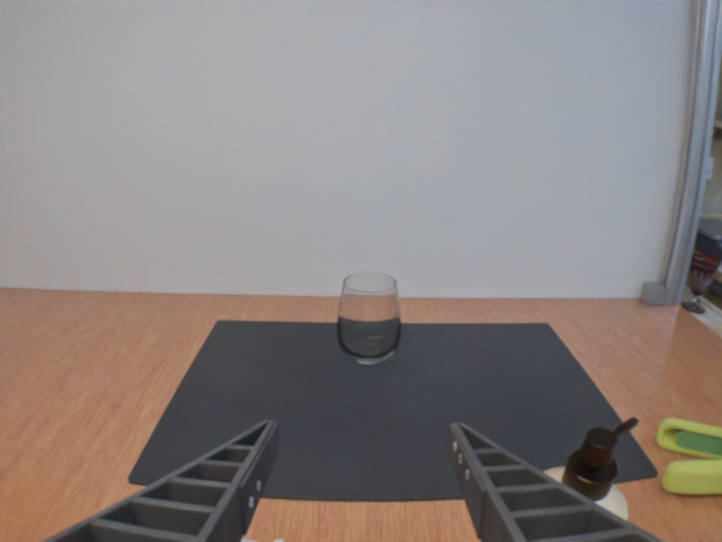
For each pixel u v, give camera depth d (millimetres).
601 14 662
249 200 783
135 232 804
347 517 383
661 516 353
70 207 787
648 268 820
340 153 755
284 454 455
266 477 142
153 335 689
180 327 718
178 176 769
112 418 494
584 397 540
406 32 686
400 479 424
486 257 815
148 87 715
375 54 699
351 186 774
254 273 829
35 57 686
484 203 782
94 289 844
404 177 768
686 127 716
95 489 387
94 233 804
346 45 695
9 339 645
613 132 732
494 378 588
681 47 671
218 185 774
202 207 788
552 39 682
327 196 780
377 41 692
